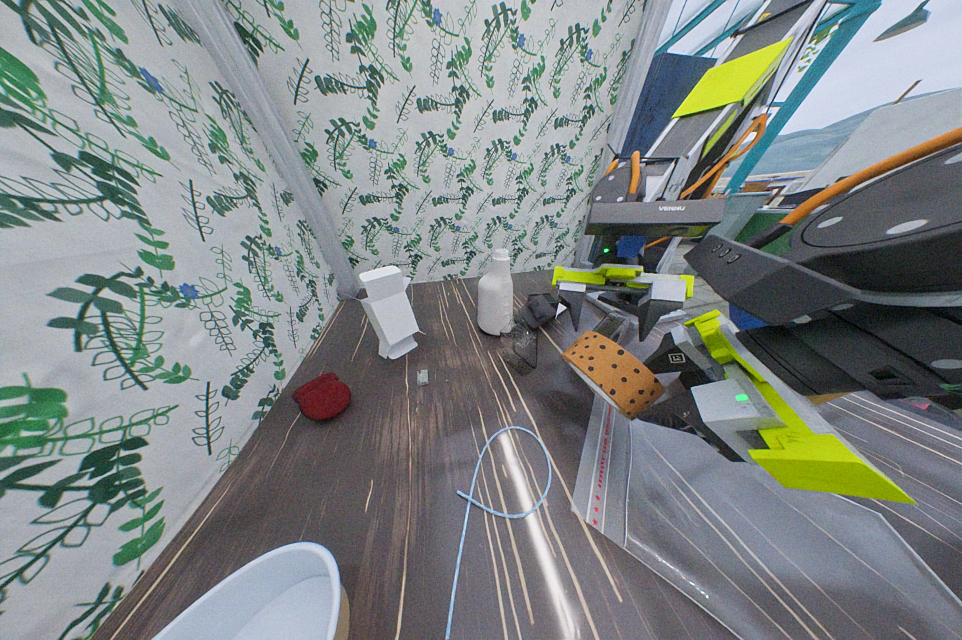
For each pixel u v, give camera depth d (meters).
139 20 0.309
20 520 0.169
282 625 0.177
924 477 0.289
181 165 0.289
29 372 0.175
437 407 0.328
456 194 0.621
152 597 0.199
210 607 0.159
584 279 0.320
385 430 0.297
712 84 0.318
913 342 0.132
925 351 0.131
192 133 0.315
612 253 0.303
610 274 0.291
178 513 0.227
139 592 0.201
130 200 0.238
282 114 0.457
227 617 0.169
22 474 0.170
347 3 0.419
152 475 0.214
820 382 0.152
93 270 0.206
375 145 0.515
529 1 0.482
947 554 0.239
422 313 0.563
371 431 0.296
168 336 0.235
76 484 0.184
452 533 0.214
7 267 0.178
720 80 0.314
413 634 0.174
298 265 0.454
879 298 0.130
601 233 0.262
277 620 0.178
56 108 0.220
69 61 0.239
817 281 0.109
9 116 0.200
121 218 0.228
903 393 0.140
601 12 0.528
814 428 0.129
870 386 0.141
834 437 0.122
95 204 0.218
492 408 0.328
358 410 0.322
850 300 0.151
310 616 0.178
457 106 0.523
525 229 0.750
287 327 0.387
